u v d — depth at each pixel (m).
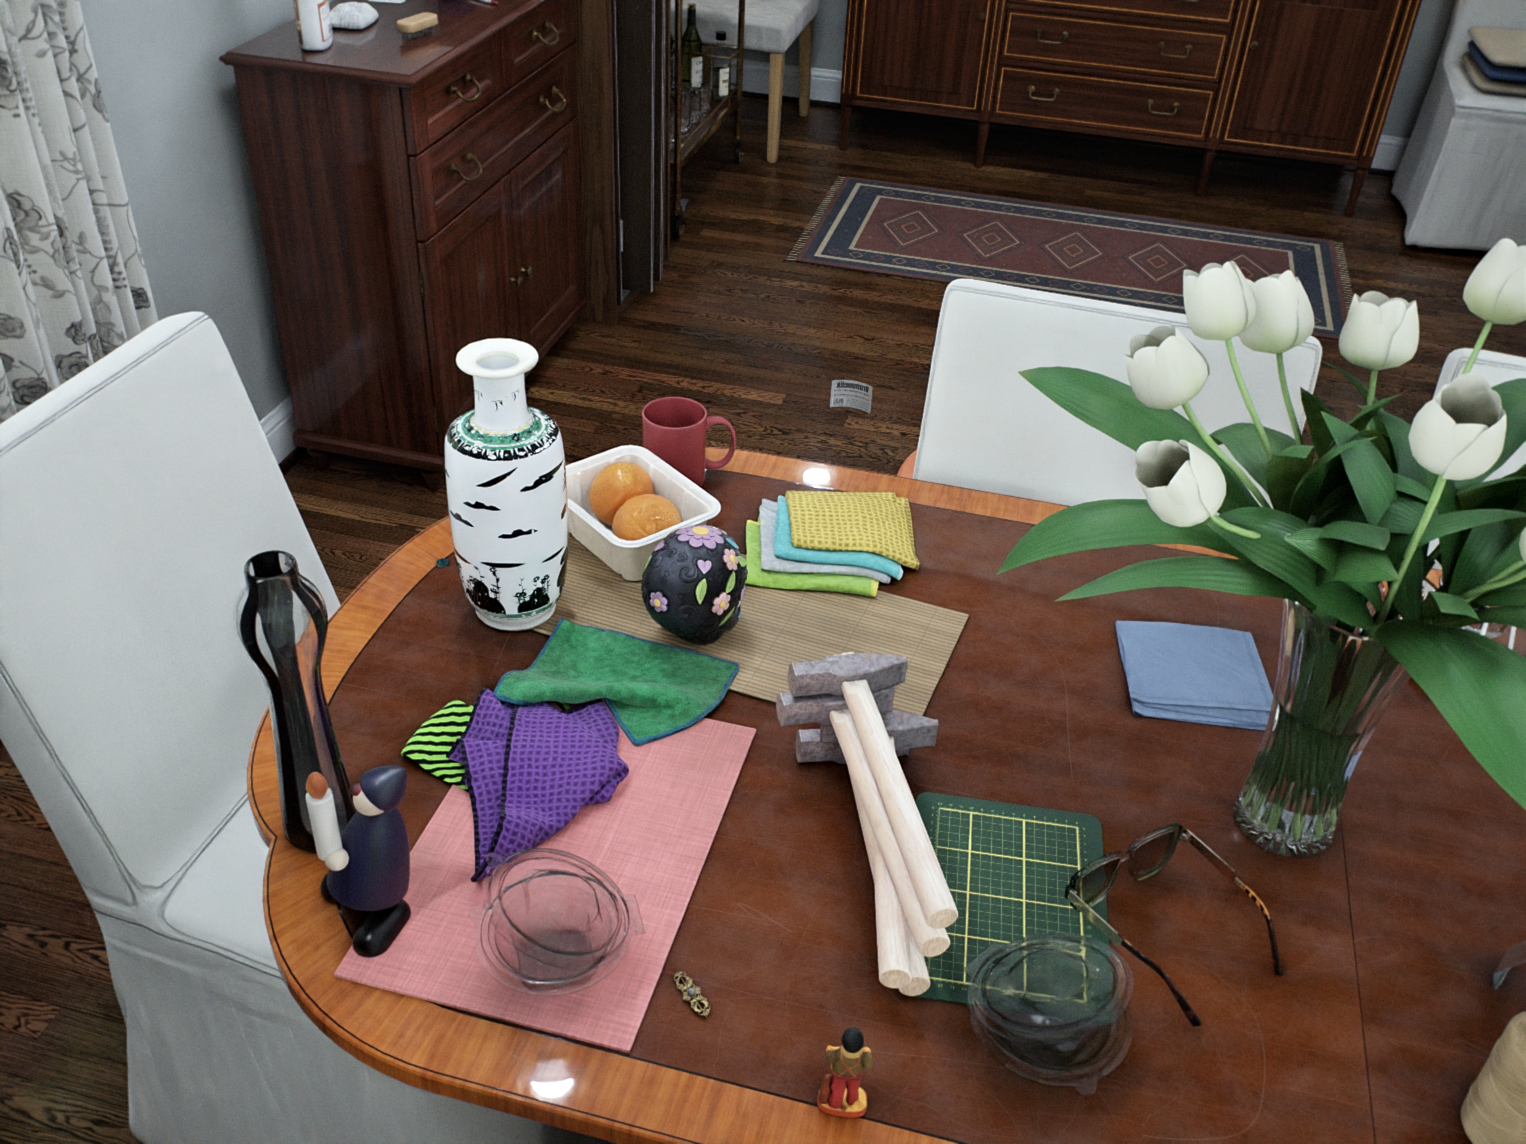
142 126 2.534
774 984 1.166
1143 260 4.342
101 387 1.495
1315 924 1.241
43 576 1.414
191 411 1.602
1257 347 1.192
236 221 2.867
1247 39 4.508
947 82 4.827
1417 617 1.117
